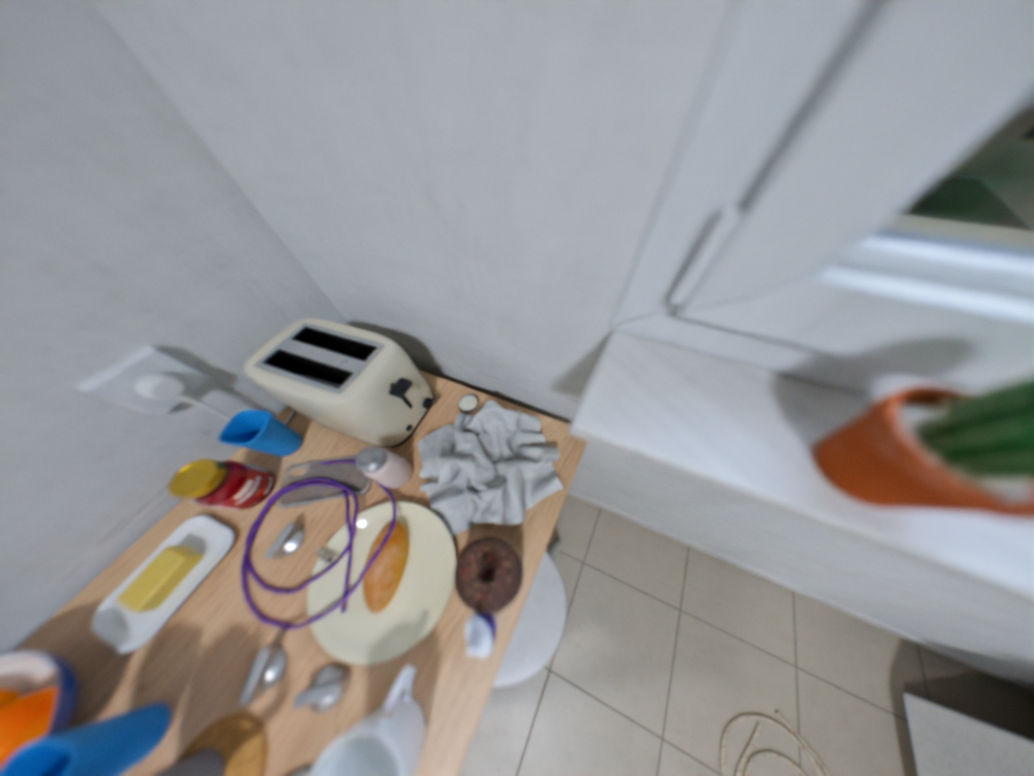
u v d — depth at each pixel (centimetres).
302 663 35.1
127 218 32.4
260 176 36.3
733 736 76.8
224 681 34.4
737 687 82.1
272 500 45.2
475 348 50.0
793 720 78.1
